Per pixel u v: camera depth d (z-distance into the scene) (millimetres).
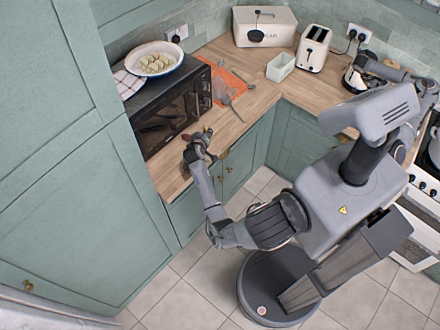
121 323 1620
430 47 1299
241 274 1581
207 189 1012
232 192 1935
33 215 676
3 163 532
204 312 1679
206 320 1649
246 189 2199
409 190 1327
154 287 1768
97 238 978
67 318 942
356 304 1670
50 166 640
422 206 1255
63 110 599
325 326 1601
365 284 1745
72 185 746
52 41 487
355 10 1487
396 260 1752
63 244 838
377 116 459
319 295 952
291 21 1639
